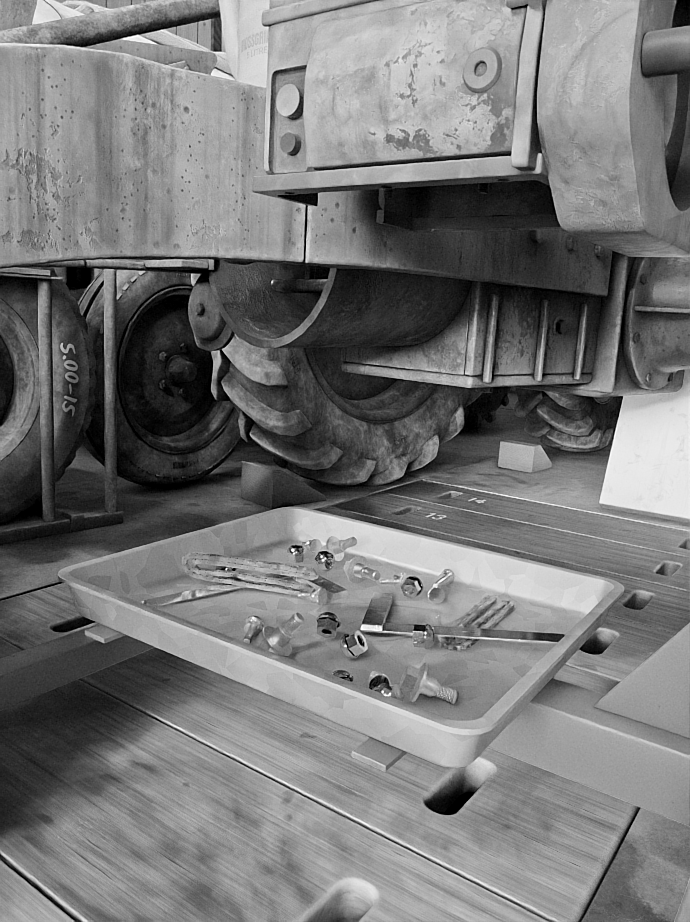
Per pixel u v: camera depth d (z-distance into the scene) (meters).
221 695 0.988
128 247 0.636
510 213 0.755
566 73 0.446
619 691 0.629
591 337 1.435
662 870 0.706
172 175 0.649
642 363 1.513
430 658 0.703
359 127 0.546
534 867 0.703
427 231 0.826
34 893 0.637
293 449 1.975
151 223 0.645
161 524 1.747
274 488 1.930
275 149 0.618
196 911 0.629
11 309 1.543
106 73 0.600
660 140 0.491
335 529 1.019
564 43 0.446
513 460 2.656
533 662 0.706
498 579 0.888
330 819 0.756
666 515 2.029
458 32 0.493
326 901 0.654
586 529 1.919
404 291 1.061
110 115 0.608
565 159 0.474
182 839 0.714
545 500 2.213
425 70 0.507
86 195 0.606
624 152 0.452
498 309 1.203
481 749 0.540
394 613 0.806
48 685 0.810
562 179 0.488
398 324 1.114
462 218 0.786
